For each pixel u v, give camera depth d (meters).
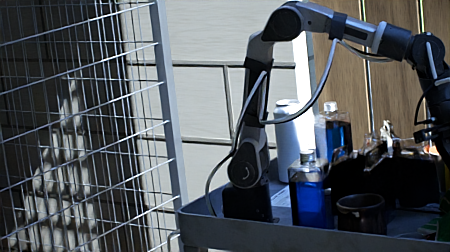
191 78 2.696
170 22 2.689
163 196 2.851
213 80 2.658
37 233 3.179
